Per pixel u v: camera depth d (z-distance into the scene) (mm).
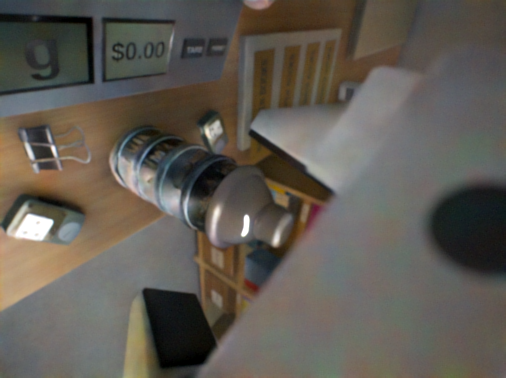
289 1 387
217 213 197
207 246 1895
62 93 188
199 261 2031
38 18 150
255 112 401
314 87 529
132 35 196
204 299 2254
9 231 203
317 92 546
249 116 394
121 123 256
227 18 254
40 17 151
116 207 287
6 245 218
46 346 1334
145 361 65
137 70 219
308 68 479
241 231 203
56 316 1316
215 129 335
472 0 875
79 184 246
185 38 234
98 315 1527
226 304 2108
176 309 83
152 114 279
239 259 1702
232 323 2601
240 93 370
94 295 1452
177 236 1821
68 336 1417
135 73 220
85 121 230
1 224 207
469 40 916
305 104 523
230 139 398
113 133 254
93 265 1375
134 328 76
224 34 265
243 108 378
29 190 216
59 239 236
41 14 150
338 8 511
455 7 904
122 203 291
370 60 781
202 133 345
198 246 2008
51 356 1380
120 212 293
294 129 58
